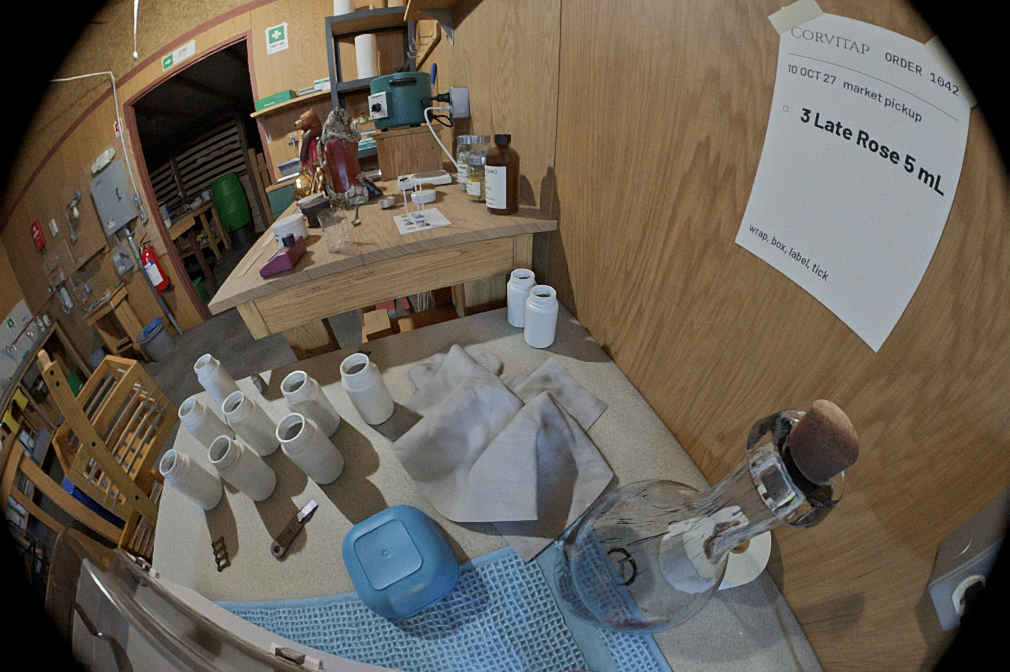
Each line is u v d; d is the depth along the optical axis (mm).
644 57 196
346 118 481
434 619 193
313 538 235
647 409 363
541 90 378
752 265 192
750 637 145
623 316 385
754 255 187
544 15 281
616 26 199
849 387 125
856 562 97
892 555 64
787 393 182
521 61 390
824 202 115
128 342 1262
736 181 178
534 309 403
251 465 236
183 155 2064
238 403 278
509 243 503
